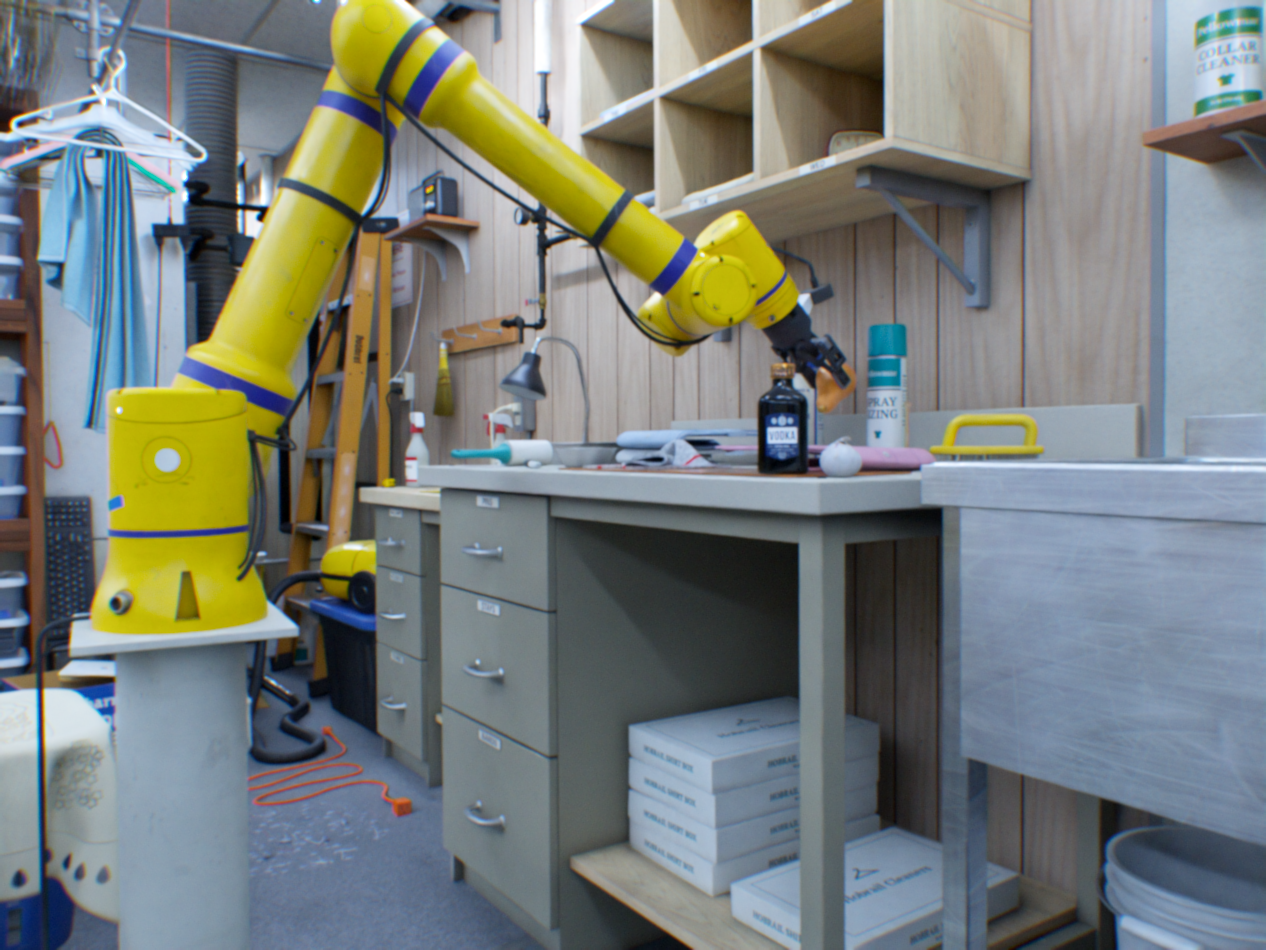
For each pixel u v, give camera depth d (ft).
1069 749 3.315
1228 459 4.415
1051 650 3.363
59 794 5.959
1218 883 4.143
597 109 7.373
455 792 6.839
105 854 5.954
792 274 7.130
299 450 17.018
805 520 4.023
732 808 5.353
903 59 4.950
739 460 7.514
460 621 6.730
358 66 4.367
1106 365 5.221
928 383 6.164
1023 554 3.445
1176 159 4.911
